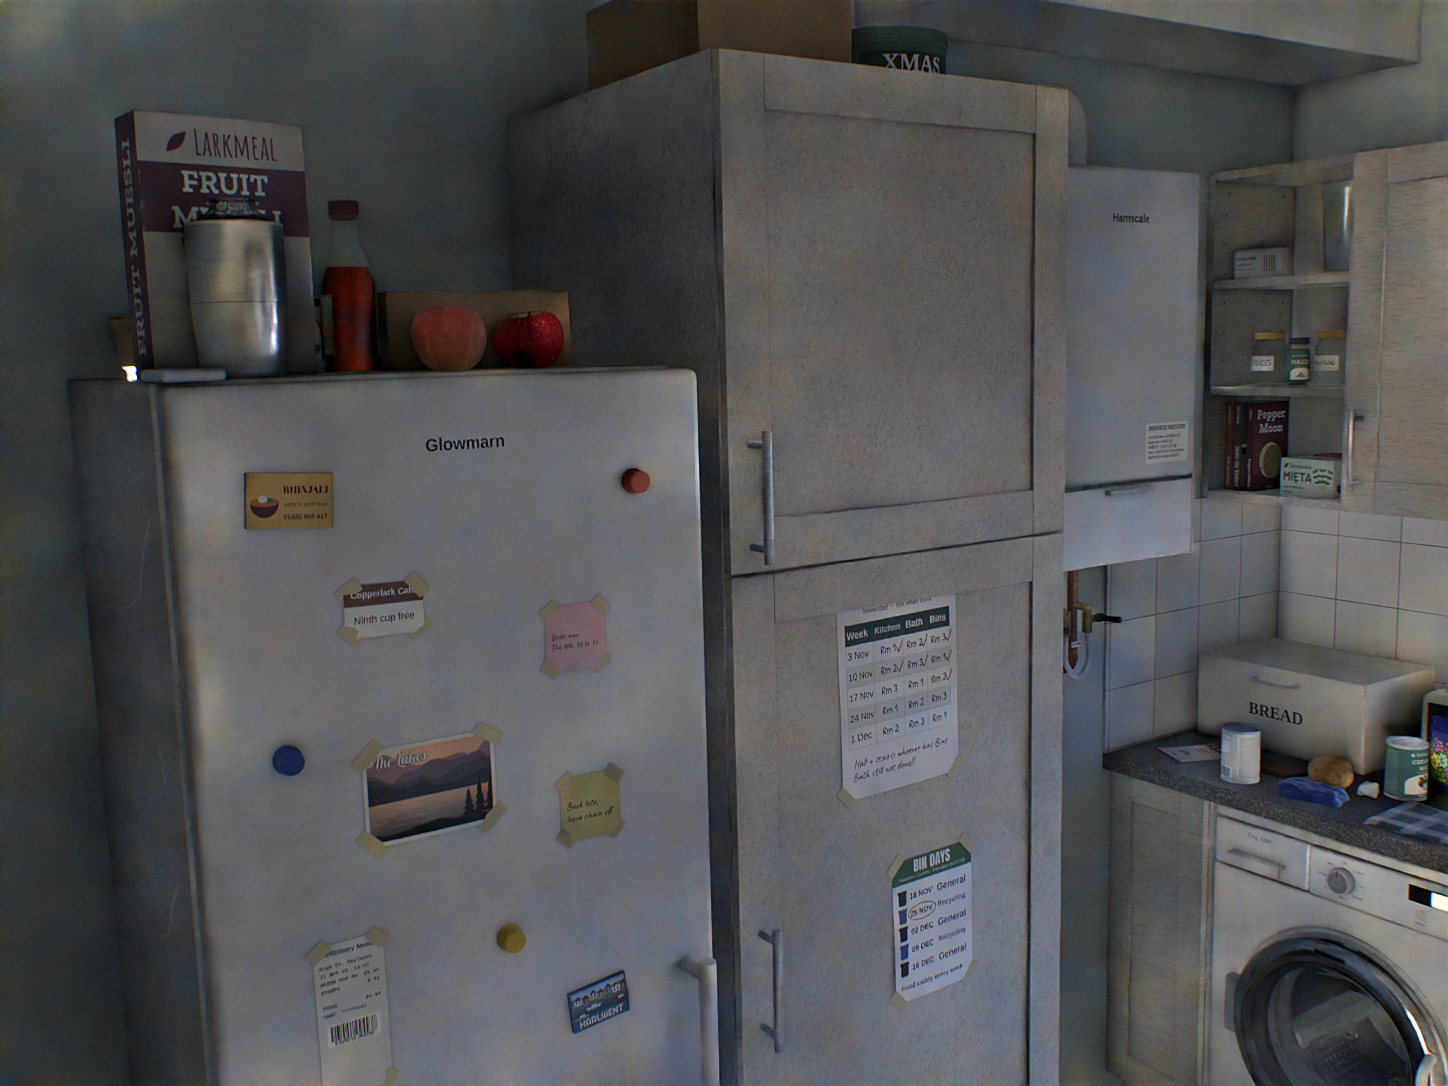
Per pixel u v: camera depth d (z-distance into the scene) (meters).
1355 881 2.595
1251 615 3.256
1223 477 3.126
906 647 1.867
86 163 1.787
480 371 1.519
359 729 1.413
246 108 1.890
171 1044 1.587
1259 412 3.035
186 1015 1.491
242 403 1.315
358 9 1.960
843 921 1.857
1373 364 2.720
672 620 1.612
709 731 1.764
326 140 1.954
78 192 1.785
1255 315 3.130
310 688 1.380
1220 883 2.859
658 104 1.720
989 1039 2.042
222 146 1.513
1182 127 2.957
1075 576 2.819
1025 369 1.941
